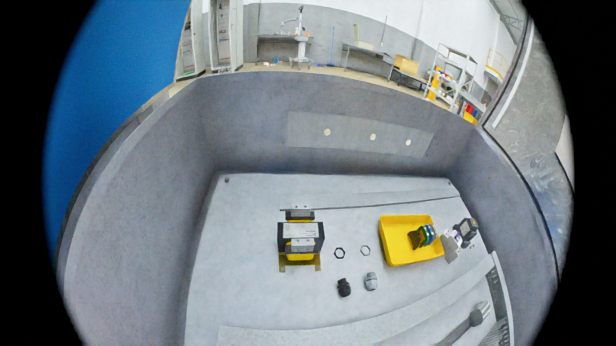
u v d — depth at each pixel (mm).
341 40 4360
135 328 98
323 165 570
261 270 325
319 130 484
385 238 366
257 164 543
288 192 478
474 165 489
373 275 316
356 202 467
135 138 151
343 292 291
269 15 3658
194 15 2310
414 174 639
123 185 144
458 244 317
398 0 3170
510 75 234
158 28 156
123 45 89
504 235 298
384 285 320
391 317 224
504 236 297
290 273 329
